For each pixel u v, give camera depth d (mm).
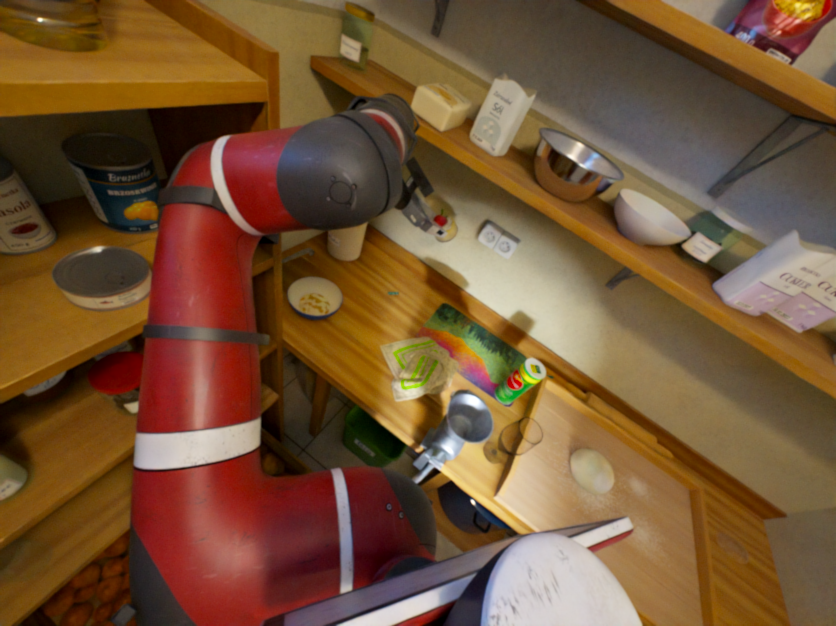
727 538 930
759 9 470
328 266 1102
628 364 1002
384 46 849
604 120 704
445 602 159
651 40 604
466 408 699
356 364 896
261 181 295
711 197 684
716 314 599
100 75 268
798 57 531
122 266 444
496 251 980
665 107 644
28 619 844
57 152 478
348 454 1490
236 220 323
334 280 1071
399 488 363
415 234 1144
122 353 571
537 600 128
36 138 452
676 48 535
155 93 298
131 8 377
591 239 637
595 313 964
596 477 837
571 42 661
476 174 914
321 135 281
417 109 687
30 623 838
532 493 812
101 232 501
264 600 269
